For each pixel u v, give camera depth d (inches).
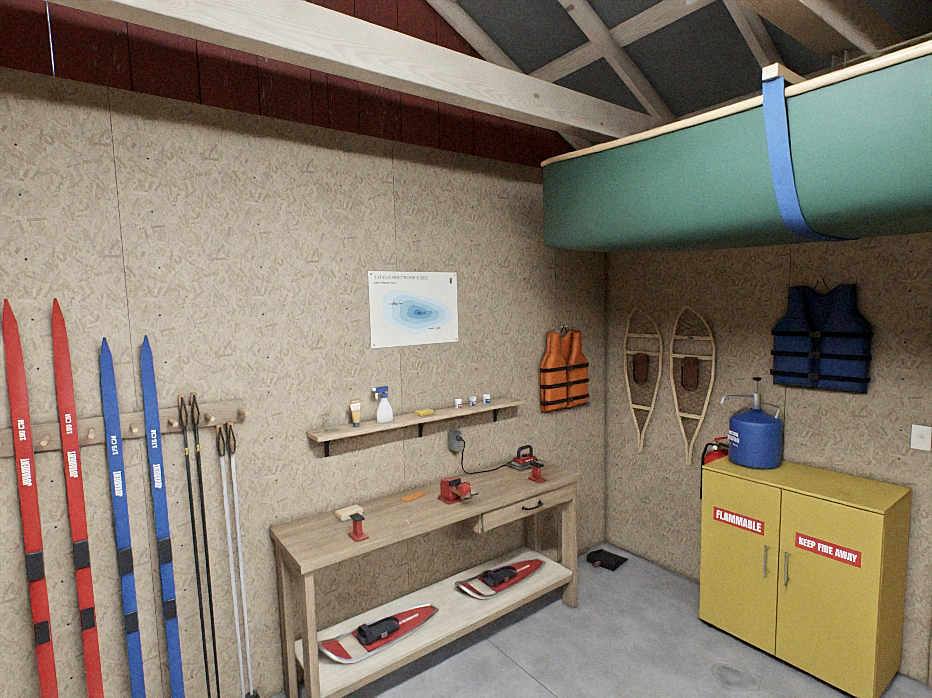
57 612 75.91
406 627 100.44
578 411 143.19
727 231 61.83
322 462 99.10
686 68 103.40
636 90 108.30
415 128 106.46
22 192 70.51
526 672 100.90
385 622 101.48
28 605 73.84
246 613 89.88
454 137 112.40
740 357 117.79
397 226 105.46
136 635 78.66
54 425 73.58
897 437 95.60
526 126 124.71
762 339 113.59
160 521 80.66
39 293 72.29
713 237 64.38
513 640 110.50
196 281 84.02
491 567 123.13
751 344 115.58
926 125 42.33
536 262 129.72
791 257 107.61
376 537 88.51
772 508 99.03
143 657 83.02
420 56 64.29
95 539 78.11
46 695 72.32
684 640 109.07
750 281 114.68
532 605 123.01
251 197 88.23
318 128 94.37
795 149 50.68
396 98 103.41
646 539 142.63
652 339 136.06
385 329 105.21
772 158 52.27
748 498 102.61
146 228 79.40
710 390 123.20
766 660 102.47
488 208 119.36
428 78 65.19
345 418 101.36
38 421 73.15
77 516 74.48
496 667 102.49
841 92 46.09
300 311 94.61
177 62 80.41
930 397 91.34
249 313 89.28
